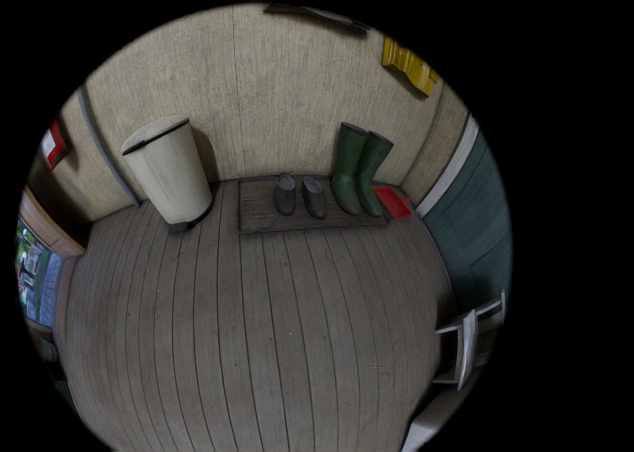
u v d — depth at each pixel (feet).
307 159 2.162
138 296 1.415
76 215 1.702
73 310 1.082
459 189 0.832
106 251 1.759
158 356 1.090
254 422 0.798
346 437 0.550
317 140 1.834
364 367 1.018
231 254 1.704
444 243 1.481
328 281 1.526
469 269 0.809
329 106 1.293
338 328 1.272
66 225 1.682
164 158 1.035
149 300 1.402
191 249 1.741
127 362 0.966
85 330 0.992
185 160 1.239
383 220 1.969
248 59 0.686
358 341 1.180
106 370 0.789
